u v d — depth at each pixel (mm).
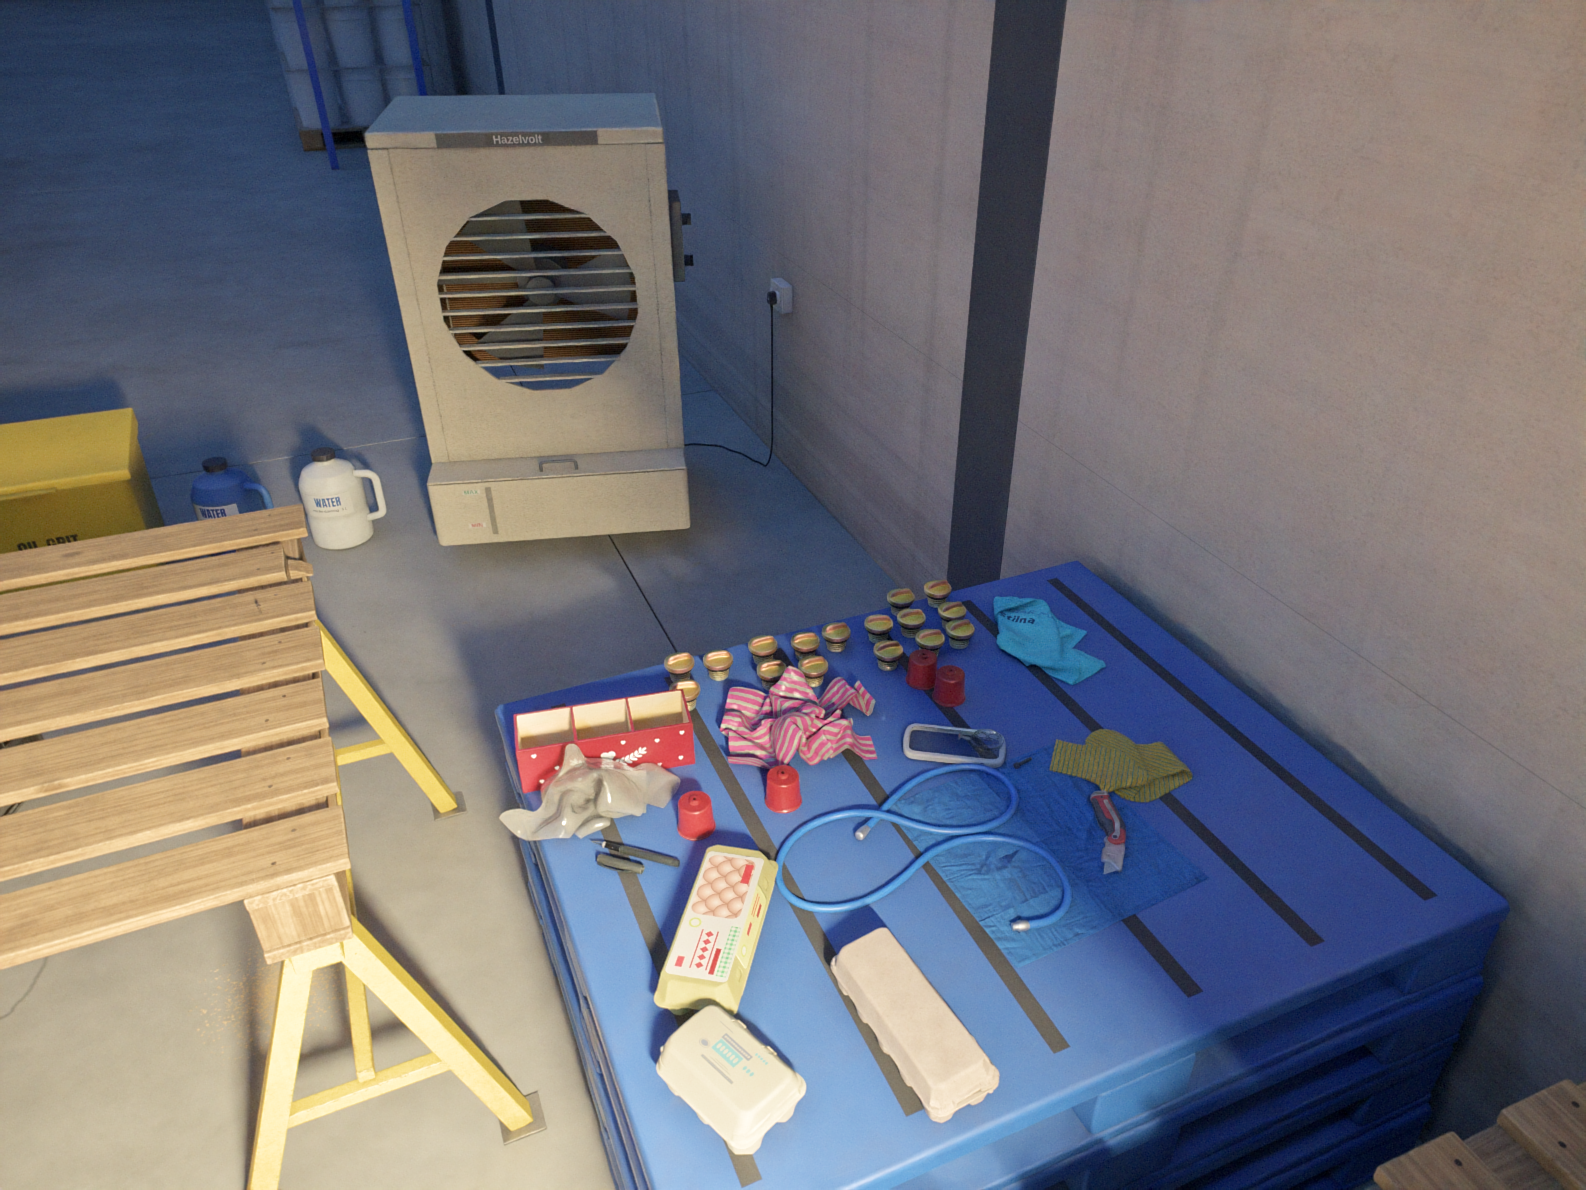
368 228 6508
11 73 10659
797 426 3783
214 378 4623
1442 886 1586
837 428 3473
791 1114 1287
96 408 4364
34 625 1828
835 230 3182
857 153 2959
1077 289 2223
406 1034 2047
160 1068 1998
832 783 1755
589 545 3508
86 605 1857
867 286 3071
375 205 6936
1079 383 2282
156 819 1445
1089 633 2099
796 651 2010
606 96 3293
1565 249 1358
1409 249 1543
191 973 2164
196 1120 1916
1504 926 1642
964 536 2861
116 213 6702
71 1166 1855
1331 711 1850
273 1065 1605
